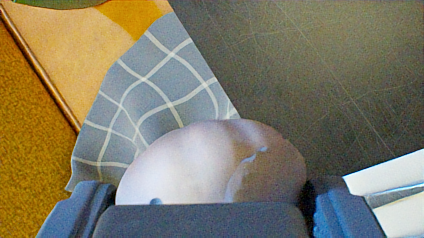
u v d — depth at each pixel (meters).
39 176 0.845
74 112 0.961
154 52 0.814
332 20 0.390
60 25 0.893
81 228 0.121
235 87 0.450
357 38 0.387
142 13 0.814
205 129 0.129
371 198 0.426
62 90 0.953
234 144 0.125
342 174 0.439
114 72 0.860
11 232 0.760
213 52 0.445
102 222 0.072
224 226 0.070
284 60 0.420
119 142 0.930
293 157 0.134
